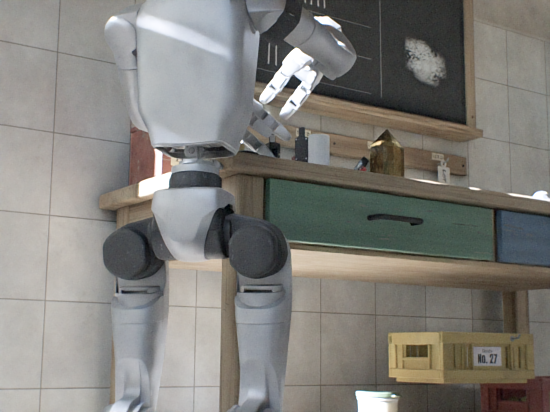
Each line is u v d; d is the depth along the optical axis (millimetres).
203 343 2341
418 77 2867
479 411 2859
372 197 1922
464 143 2980
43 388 2092
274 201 1779
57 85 2209
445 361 2129
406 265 2110
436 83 2909
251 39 1640
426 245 1991
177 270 2326
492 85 3094
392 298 2719
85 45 2265
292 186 1808
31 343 2090
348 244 1869
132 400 1579
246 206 1758
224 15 1592
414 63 2864
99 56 2282
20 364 2070
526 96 3186
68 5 2253
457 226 2052
